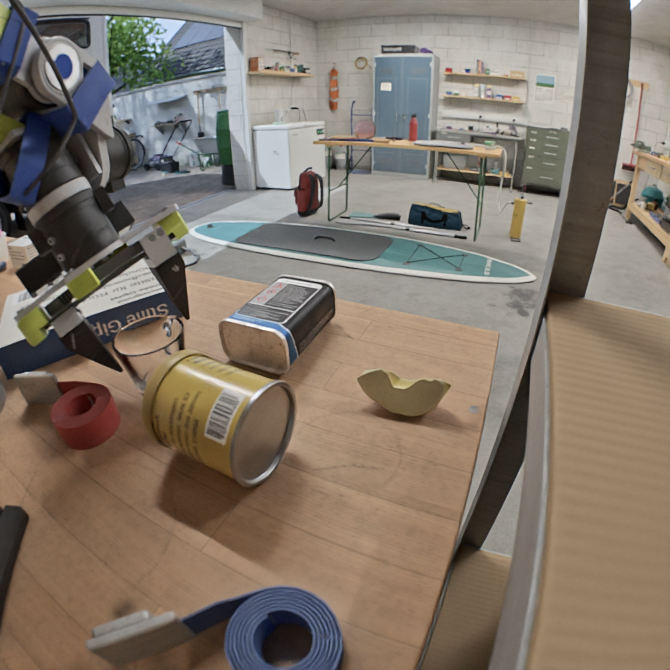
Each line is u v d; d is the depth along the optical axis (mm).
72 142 257
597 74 195
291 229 3334
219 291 498
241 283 518
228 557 201
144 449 269
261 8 3730
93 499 224
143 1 2455
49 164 216
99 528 206
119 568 185
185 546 204
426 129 5189
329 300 403
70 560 182
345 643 160
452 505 233
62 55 192
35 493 219
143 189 5588
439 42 4841
